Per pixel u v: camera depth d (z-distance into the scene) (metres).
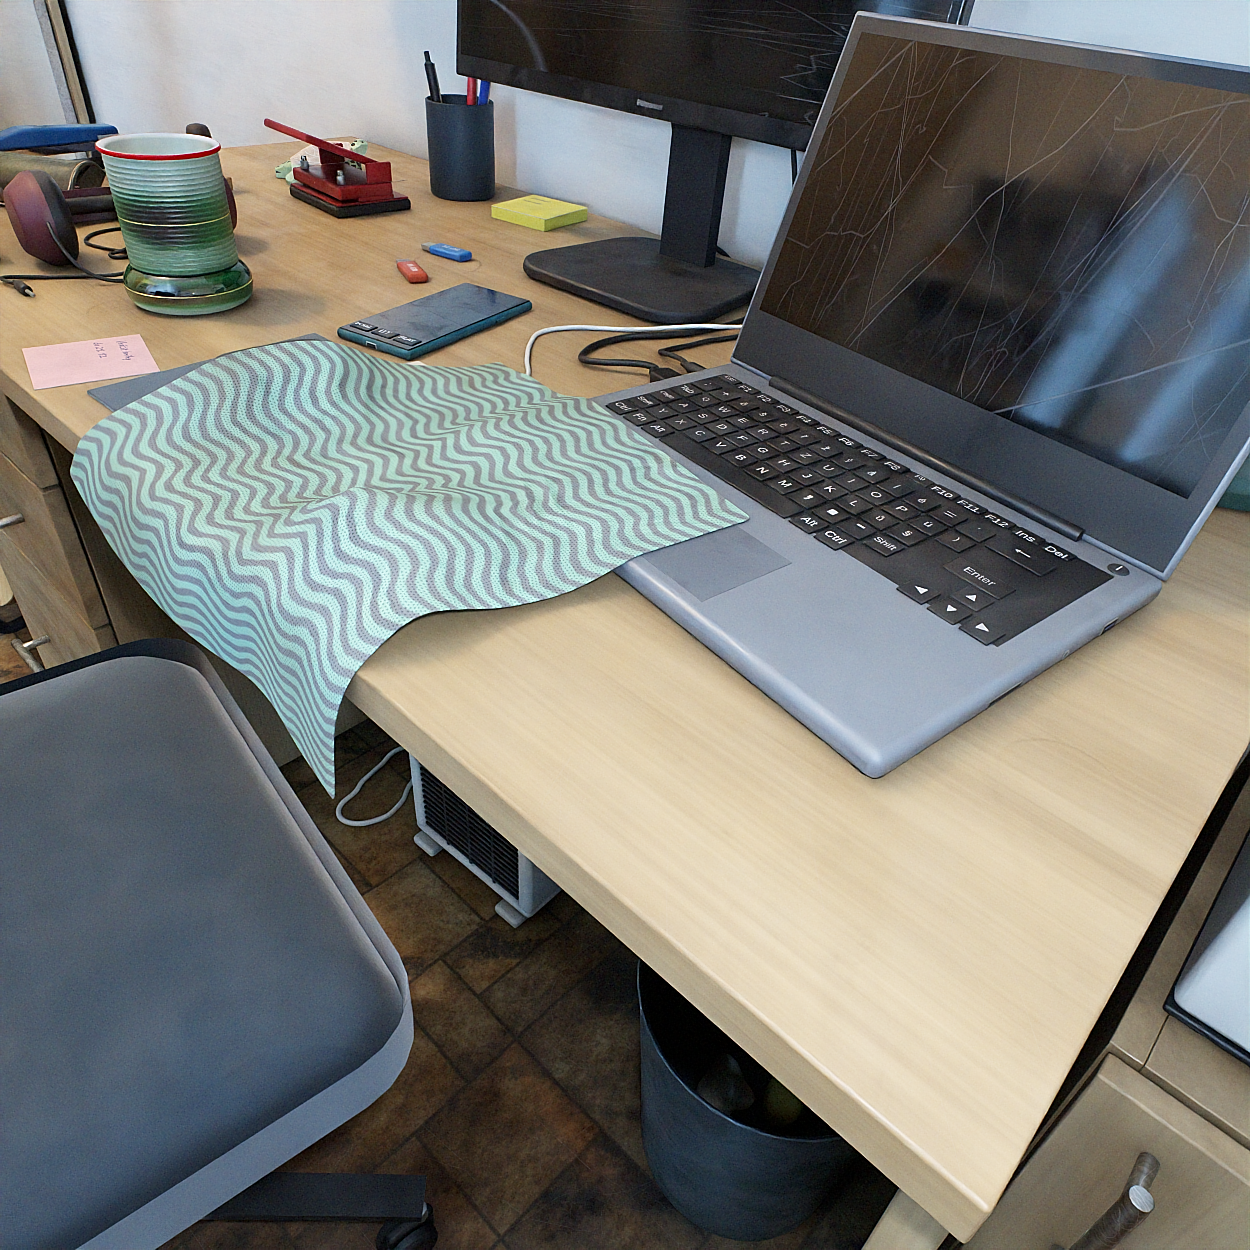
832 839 0.339
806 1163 0.727
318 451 0.539
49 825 0.598
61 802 0.613
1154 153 0.456
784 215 0.623
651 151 0.981
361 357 0.596
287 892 0.578
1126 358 0.472
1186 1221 0.463
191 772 0.648
